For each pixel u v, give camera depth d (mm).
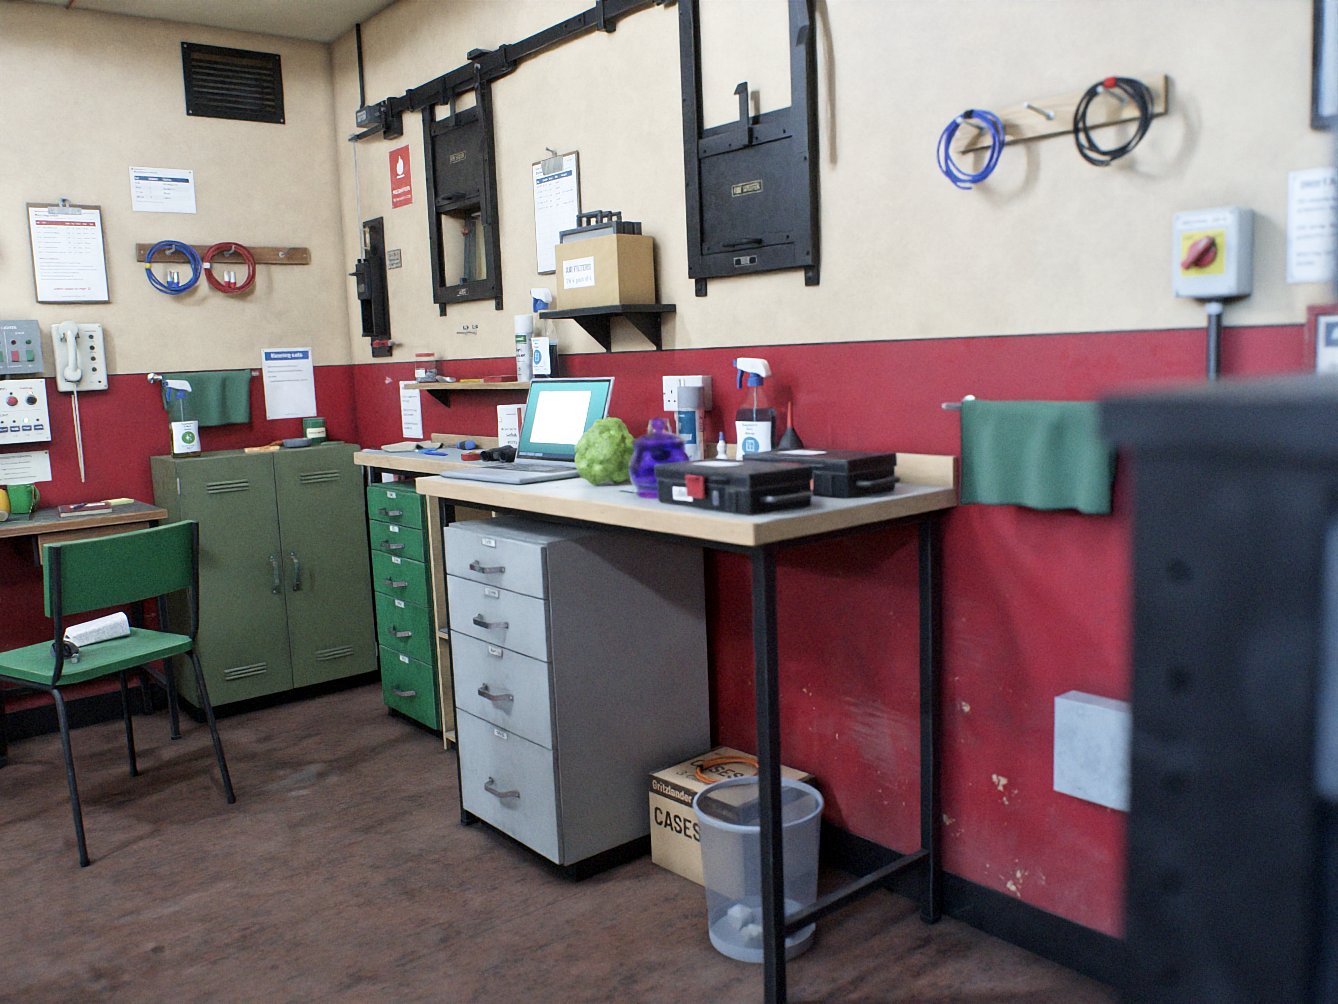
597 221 2697
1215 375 1684
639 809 2564
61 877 2566
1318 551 510
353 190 4042
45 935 2295
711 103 2522
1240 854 554
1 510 3213
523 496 2306
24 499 3429
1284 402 501
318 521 3852
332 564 3897
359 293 3946
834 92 2239
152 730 3625
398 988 2064
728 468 1933
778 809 1898
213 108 3814
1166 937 591
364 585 3981
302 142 4028
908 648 2258
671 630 2586
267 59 3915
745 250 2455
